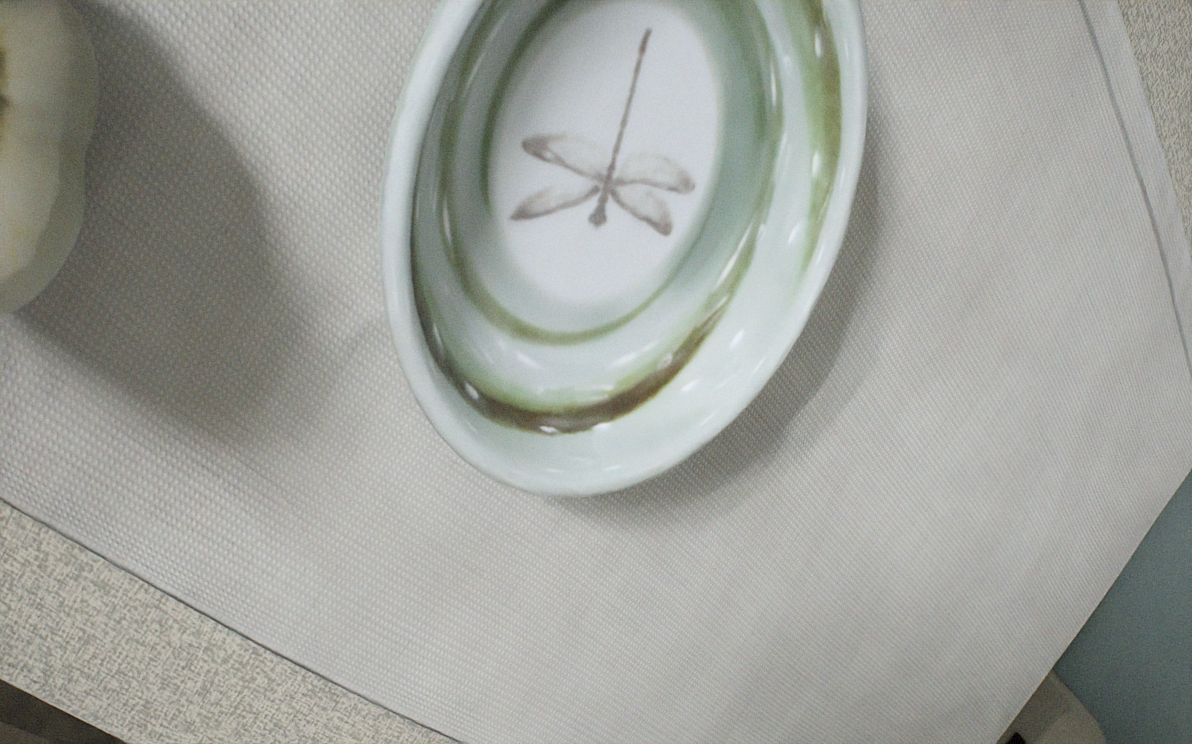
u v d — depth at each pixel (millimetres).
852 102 198
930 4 229
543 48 180
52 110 128
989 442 312
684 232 210
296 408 195
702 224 211
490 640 244
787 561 286
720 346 217
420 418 210
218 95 165
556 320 204
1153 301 327
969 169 258
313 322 190
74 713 201
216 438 190
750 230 214
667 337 216
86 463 179
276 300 185
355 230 187
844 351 262
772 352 214
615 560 253
